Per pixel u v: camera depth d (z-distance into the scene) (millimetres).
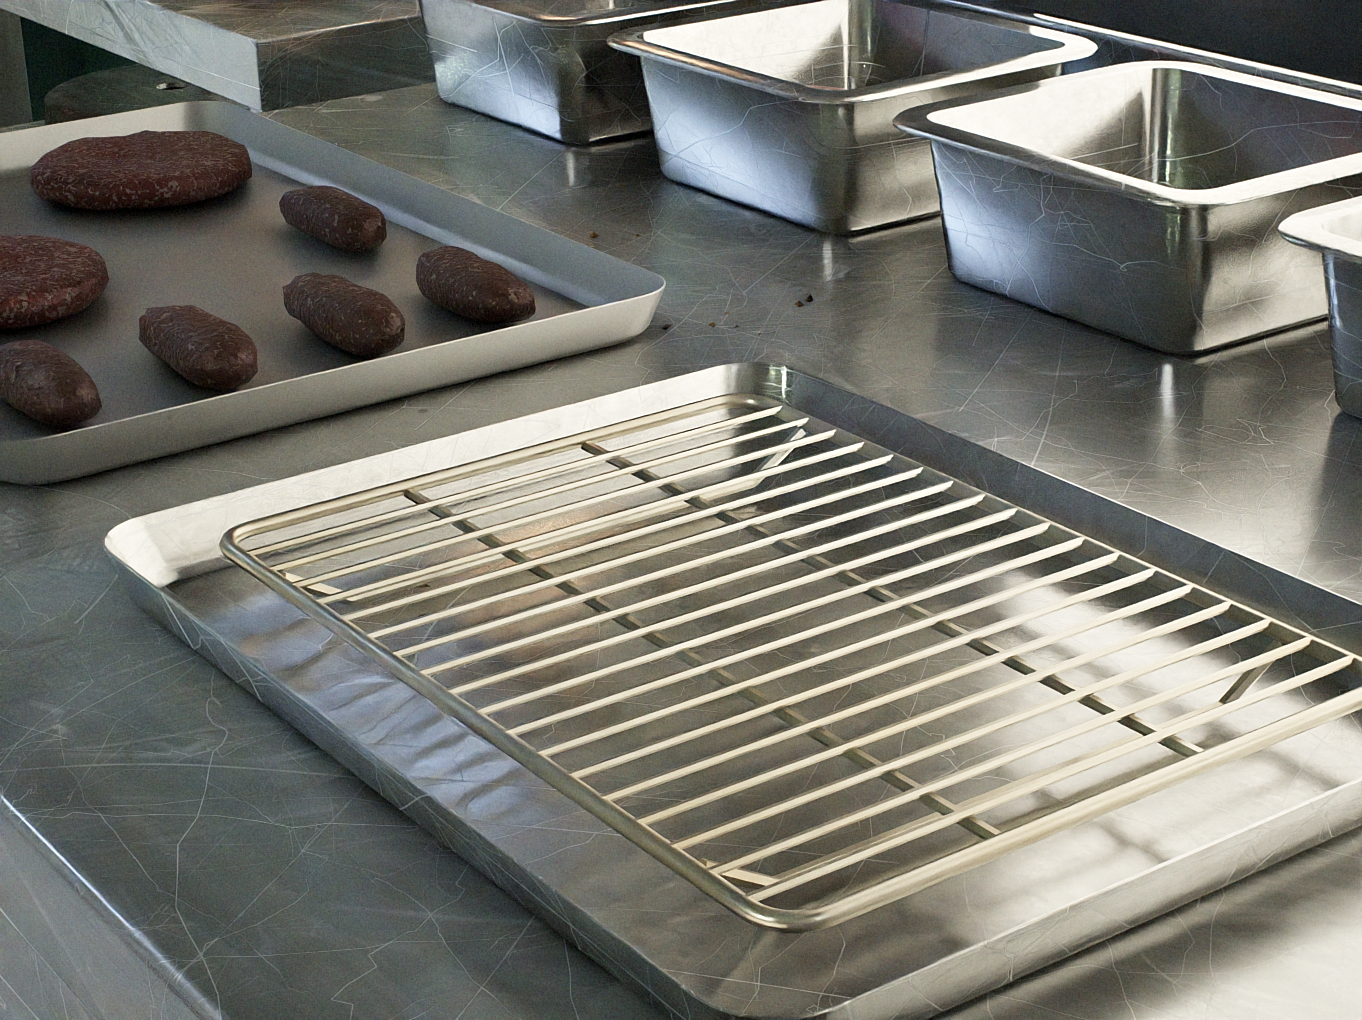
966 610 687
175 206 1152
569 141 1237
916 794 594
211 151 1170
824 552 775
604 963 559
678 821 626
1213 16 1141
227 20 1436
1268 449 847
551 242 1031
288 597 709
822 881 598
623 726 630
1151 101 1077
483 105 1290
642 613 738
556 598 749
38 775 659
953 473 810
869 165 1073
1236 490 815
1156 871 564
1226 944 571
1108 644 711
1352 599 737
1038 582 701
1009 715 673
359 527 753
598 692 692
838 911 548
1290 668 695
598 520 750
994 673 697
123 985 598
